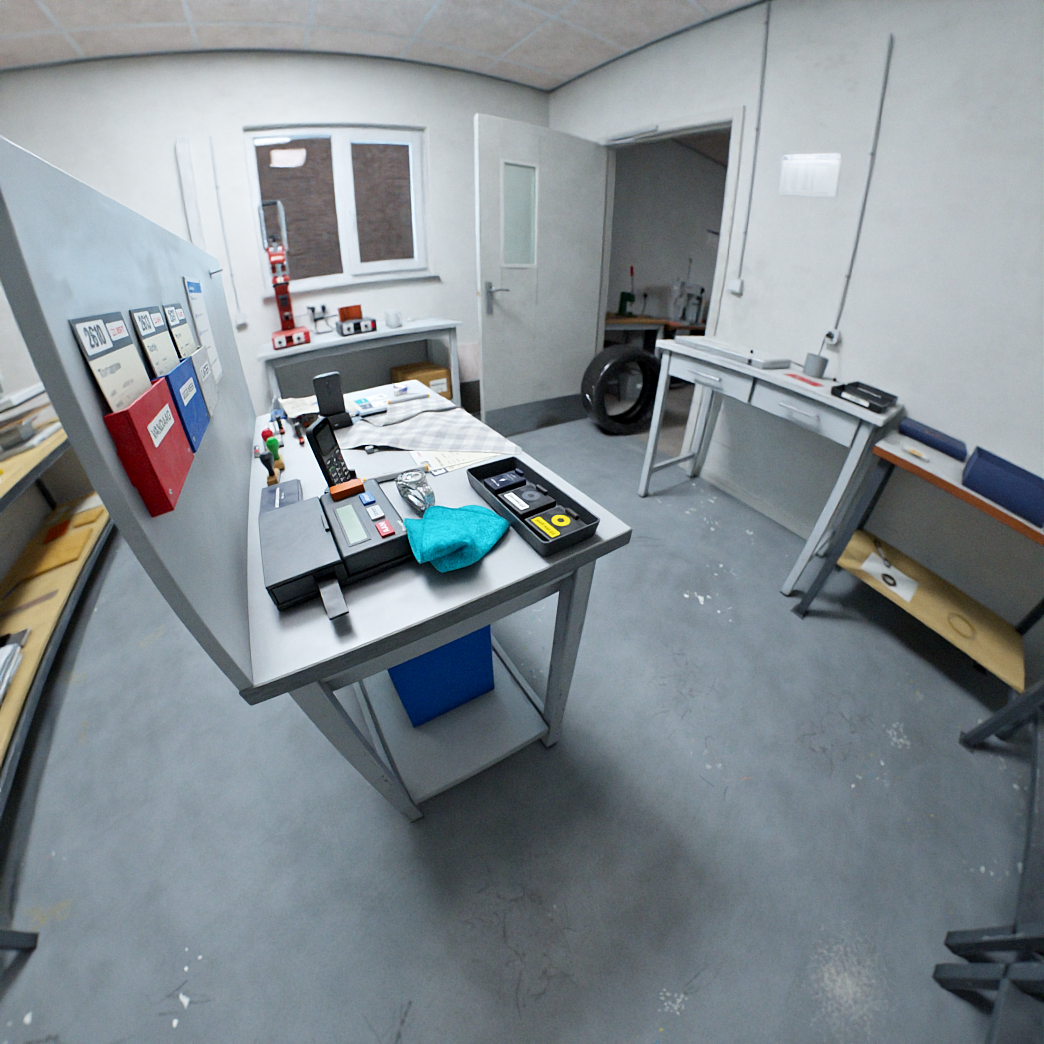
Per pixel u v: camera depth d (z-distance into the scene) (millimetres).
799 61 883
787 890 626
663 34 1203
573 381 2862
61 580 1138
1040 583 827
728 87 1179
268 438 682
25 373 1296
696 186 3154
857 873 611
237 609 367
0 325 1100
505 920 646
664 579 1605
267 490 610
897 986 376
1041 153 451
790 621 1374
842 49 738
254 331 2064
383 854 760
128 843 629
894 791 759
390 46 1353
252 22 918
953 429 1043
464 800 896
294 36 1100
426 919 640
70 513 1572
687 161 2929
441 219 2301
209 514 369
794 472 1789
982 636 896
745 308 1707
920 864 574
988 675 992
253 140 1476
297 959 522
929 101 628
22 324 112
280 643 374
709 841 769
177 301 371
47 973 320
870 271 1118
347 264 2206
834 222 1150
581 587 618
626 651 1309
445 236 2387
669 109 1477
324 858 730
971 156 619
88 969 363
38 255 109
